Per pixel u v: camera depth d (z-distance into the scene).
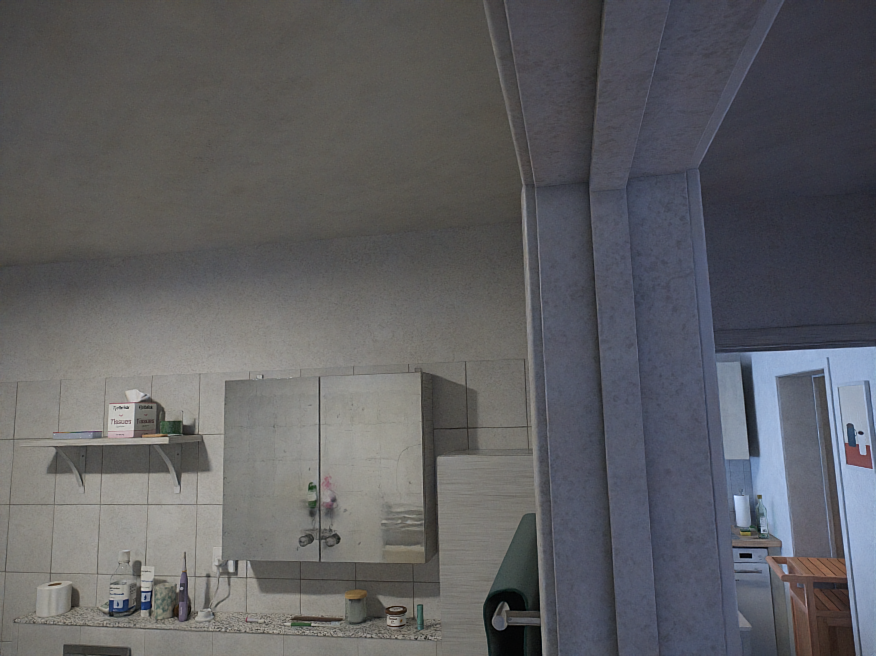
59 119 1.374
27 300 2.583
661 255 0.500
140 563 2.327
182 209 1.978
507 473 1.787
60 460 2.450
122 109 1.338
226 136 1.479
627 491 0.472
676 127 0.422
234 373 2.349
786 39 1.152
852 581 3.170
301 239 2.347
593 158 0.440
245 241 2.352
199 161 1.617
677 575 0.468
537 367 0.515
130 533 2.351
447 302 2.225
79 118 1.372
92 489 2.406
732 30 0.315
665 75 0.356
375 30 1.090
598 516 0.485
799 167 1.776
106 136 1.462
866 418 2.902
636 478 0.471
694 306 0.490
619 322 0.488
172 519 2.324
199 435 2.324
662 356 0.490
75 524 2.401
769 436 4.407
